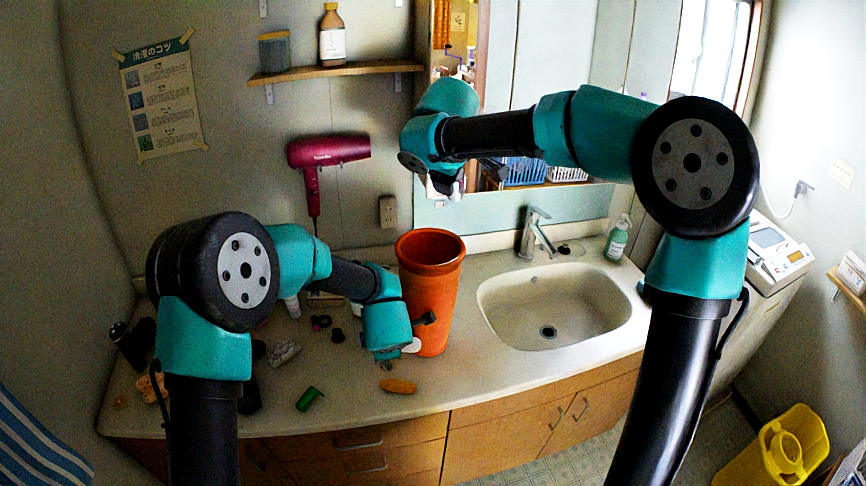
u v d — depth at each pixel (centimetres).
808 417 89.8
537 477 128.9
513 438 104.7
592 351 89.7
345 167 97.5
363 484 100.2
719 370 111.9
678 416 24.2
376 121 92.6
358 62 79.9
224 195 91.7
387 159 99.4
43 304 50.2
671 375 24.7
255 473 82.9
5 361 34.0
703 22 99.5
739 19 104.5
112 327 67.6
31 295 46.3
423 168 51.3
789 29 88.1
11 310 38.9
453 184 68.4
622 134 27.2
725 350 106.4
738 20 100.7
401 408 76.7
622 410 124.4
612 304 112.0
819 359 94.9
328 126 89.9
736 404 143.5
